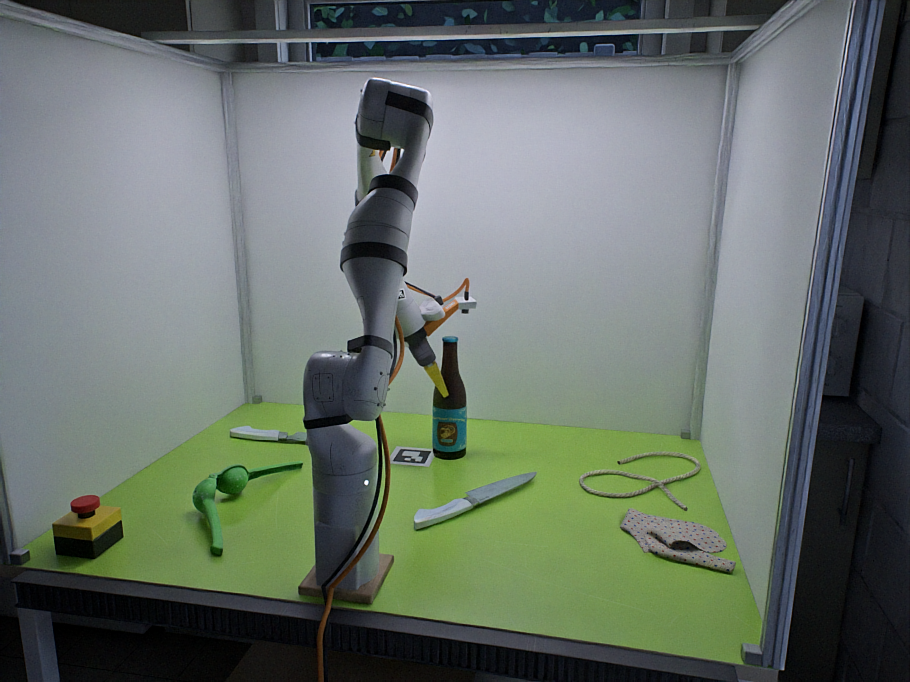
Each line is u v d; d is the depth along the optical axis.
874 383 1.684
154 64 1.374
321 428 0.958
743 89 1.339
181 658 2.191
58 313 1.168
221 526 1.192
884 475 1.601
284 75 1.591
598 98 1.471
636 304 1.558
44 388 1.149
